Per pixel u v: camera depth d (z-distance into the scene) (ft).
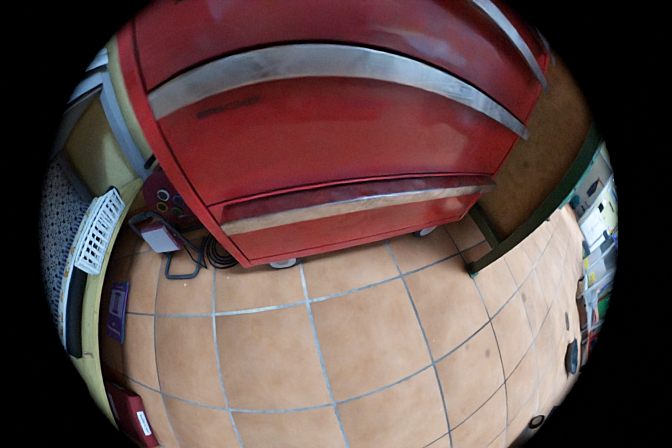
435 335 1.249
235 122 0.394
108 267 1.307
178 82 0.173
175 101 0.204
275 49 0.202
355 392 0.994
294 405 0.906
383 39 0.259
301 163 0.589
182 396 0.710
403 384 1.004
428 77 0.288
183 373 0.882
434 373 1.024
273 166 0.567
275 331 1.295
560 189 0.412
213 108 0.332
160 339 1.019
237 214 0.612
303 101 0.403
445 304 1.423
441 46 0.250
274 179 0.616
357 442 0.664
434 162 0.725
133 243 1.668
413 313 1.396
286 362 1.141
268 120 0.424
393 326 1.336
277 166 0.572
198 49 0.171
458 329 1.250
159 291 1.340
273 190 0.681
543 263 1.573
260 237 0.897
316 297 1.496
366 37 0.255
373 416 0.837
